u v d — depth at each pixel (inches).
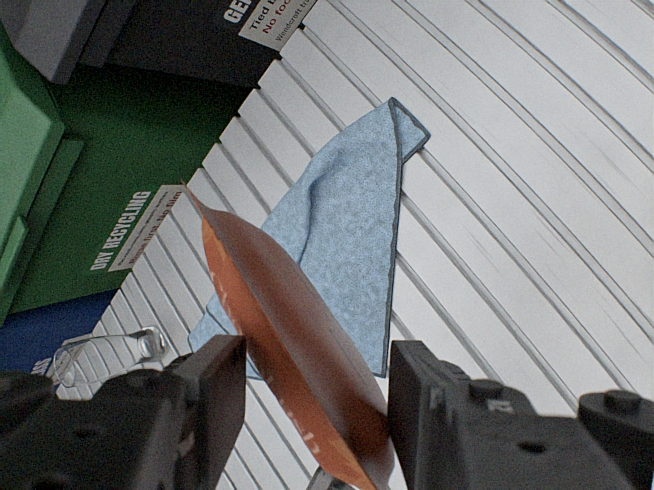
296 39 22.73
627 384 16.12
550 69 16.93
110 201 36.30
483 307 18.62
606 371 16.15
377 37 20.83
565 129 16.43
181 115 38.97
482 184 18.32
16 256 30.17
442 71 18.84
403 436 3.44
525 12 16.80
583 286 16.46
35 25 24.03
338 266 22.10
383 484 3.56
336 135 20.68
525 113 17.60
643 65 14.72
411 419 3.17
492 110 17.86
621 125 15.36
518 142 17.42
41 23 23.88
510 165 17.65
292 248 22.64
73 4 22.96
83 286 43.72
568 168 16.48
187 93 43.11
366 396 4.22
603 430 2.20
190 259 27.98
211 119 42.74
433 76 19.07
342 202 21.56
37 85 26.47
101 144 30.77
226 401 3.49
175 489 2.54
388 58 20.16
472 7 17.91
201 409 2.93
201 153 39.21
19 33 24.53
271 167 24.11
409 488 3.10
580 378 16.66
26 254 33.12
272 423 25.42
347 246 21.74
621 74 15.16
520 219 17.59
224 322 25.78
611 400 2.31
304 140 23.44
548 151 16.83
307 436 4.21
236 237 4.40
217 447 3.19
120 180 35.07
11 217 28.91
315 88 22.32
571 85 16.56
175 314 29.12
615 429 2.13
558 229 17.26
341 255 21.96
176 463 2.55
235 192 25.60
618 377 16.29
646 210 15.10
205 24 30.65
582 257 16.83
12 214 28.78
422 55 19.26
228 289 4.42
